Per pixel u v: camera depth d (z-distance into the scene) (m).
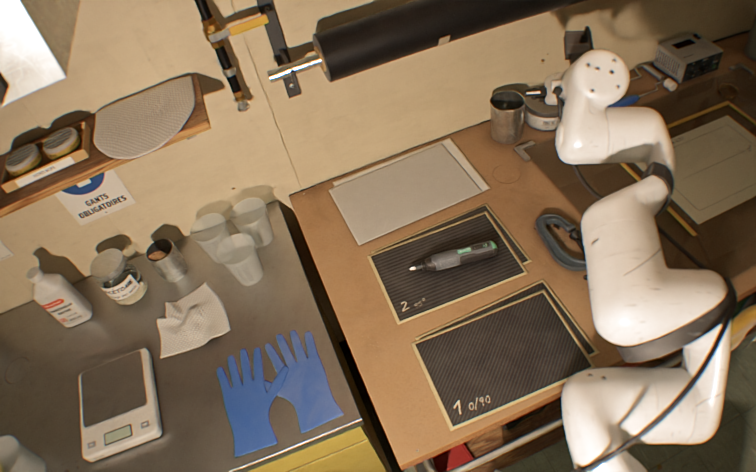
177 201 1.264
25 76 0.475
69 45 0.534
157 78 1.027
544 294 1.072
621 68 0.626
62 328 1.210
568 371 0.960
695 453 1.607
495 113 1.313
